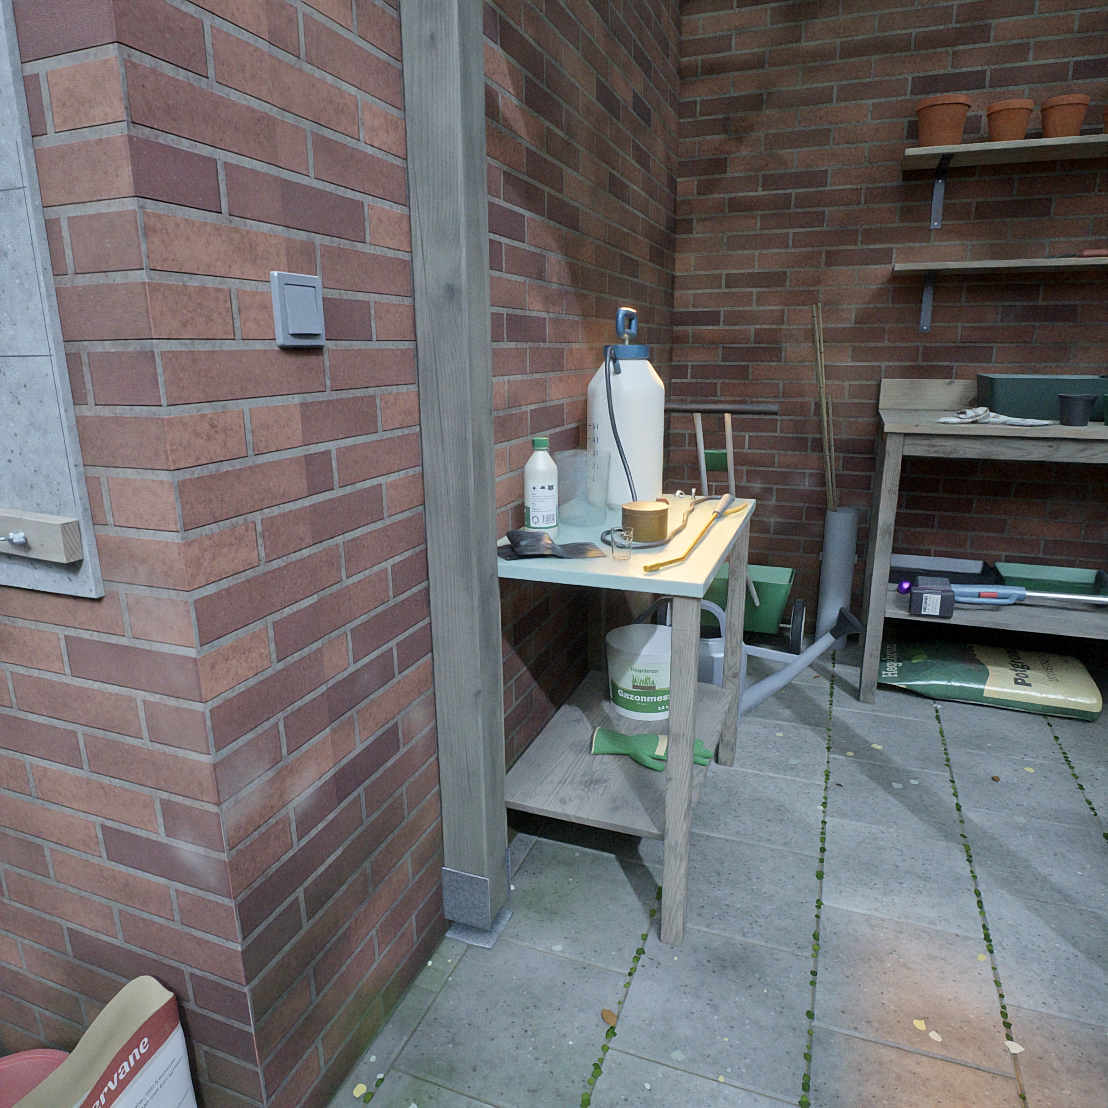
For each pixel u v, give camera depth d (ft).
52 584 2.729
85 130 2.237
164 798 2.866
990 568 8.153
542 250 5.162
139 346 2.365
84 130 2.238
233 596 2.747
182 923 3.024
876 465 8.504
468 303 3.614
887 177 7.944
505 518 4.967
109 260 2.324
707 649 6.913
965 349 8.083
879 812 5.831
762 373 8.874
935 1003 4.108
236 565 2.749
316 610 3.204
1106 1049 3.803
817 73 7.931
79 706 2.912
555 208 5.315
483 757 4.228
